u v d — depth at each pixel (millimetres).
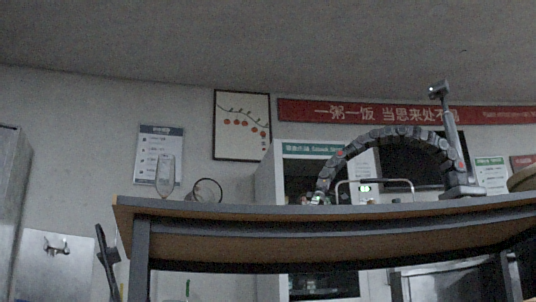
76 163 3455
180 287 2981
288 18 3429
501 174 3941
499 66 4019
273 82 4102
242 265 1496
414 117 4241
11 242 2833
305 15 3404
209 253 1361
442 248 1540
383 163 3802
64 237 3051
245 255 1388
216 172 3625
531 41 3726
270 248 1302
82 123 3687
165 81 4085
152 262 1452
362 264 1549
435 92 1950
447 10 3369
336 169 1712
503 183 3878
